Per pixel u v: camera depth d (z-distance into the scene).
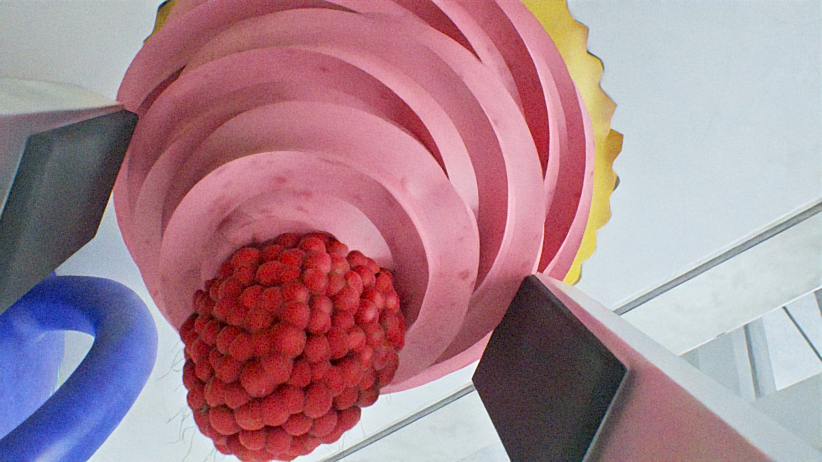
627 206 0.181
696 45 0.163
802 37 0.158
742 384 0.336
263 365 0.074
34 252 0.071
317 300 0.077
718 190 0.175
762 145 0.169
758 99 0.165
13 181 0.064
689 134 0.171
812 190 0.171
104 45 0.190
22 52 0.196
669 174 0.176
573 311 0.088
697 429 0.060
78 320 0.179
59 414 0.136
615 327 0.082
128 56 0.190
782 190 0.172
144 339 0.158
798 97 0.163
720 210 0.177
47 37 0.193
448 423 0.224
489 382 0.098
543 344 0.087
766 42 0.159
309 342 0.075
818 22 0.156
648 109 0.170
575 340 0.080
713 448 0.057
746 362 0.357
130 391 0.149
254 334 0.075
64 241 0.081
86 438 0.138
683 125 0.170
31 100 0.069
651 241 0.184
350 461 0.238
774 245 0.181
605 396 0.073
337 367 0.077
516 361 0.092
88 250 0.219
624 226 0.184
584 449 0.073
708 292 0.189
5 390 0.179
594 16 0.164
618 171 0.178
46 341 0.199
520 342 0.093
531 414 0.083
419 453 0.231
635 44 0.165
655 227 0.182
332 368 0.076
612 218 0.183
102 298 0.172
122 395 0.147
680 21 0.161
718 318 0.192
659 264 0.186
